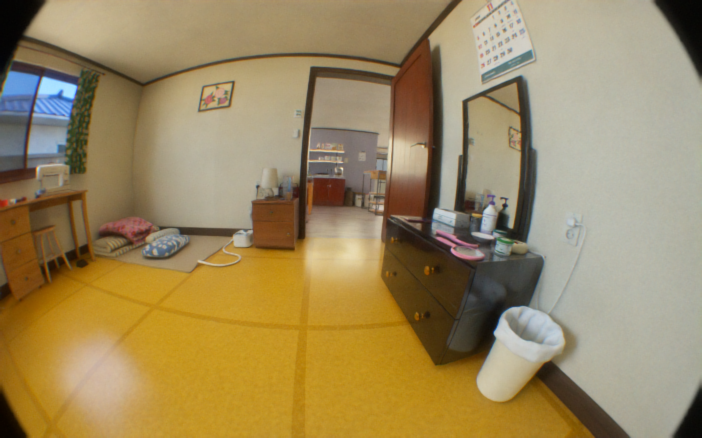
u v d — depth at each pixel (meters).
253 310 0.947
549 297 0.522
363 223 3.428
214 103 1.742
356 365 0.674
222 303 0.950
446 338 0.572
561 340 0.325
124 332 0.485
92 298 0.539
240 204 2.116
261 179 1.906
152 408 0.264
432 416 0.429
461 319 0.550
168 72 1.377
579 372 0.282
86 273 0.706
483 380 0.490
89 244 0.851
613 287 0.251
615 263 0.256
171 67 1.305
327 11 1.024
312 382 0.576
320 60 1.803
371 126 4.939
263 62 1.705
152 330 0.585
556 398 0.318
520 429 0.278
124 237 1.317
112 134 1.161
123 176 1.539
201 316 0.800
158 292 0.874
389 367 0.664
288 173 2.115
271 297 1.096
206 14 0.740
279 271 1.444
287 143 2.029
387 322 0.955
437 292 0.669
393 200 2.085
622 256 0.231
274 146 2.015
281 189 2.055
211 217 2.093
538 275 0.582
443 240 0.686
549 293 0.526
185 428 0.265
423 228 0.923
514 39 0.469
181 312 0.780
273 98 1.863
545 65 0.388
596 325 0.284
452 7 0.760
